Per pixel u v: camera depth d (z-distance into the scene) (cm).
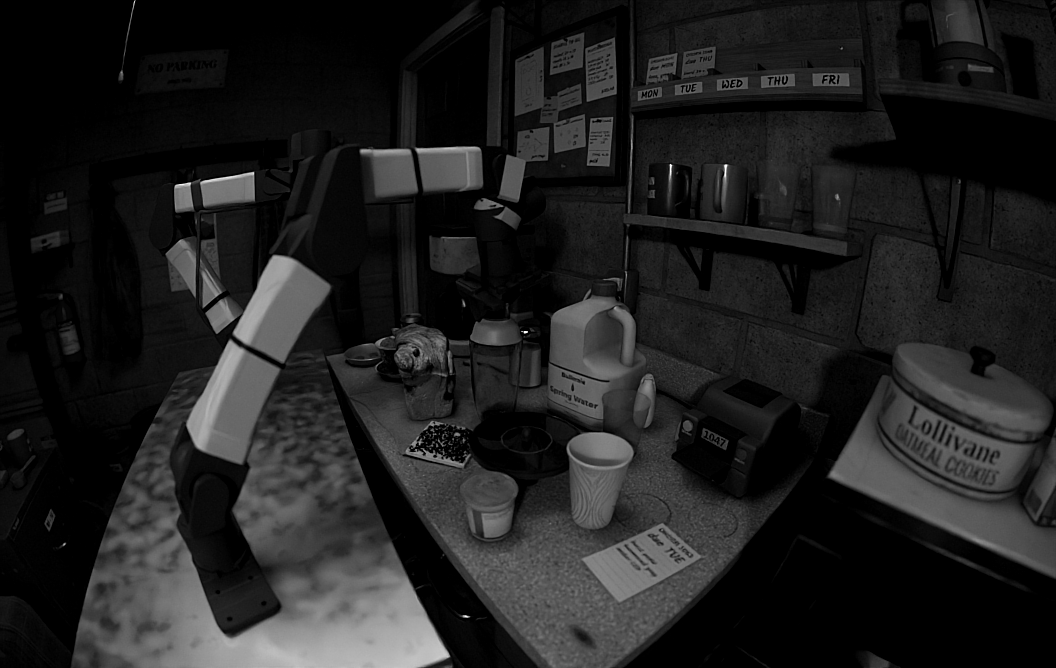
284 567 34.2
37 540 44.8
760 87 53.7
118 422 149.3
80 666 13.3
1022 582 9.7
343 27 169.1
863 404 54.0
